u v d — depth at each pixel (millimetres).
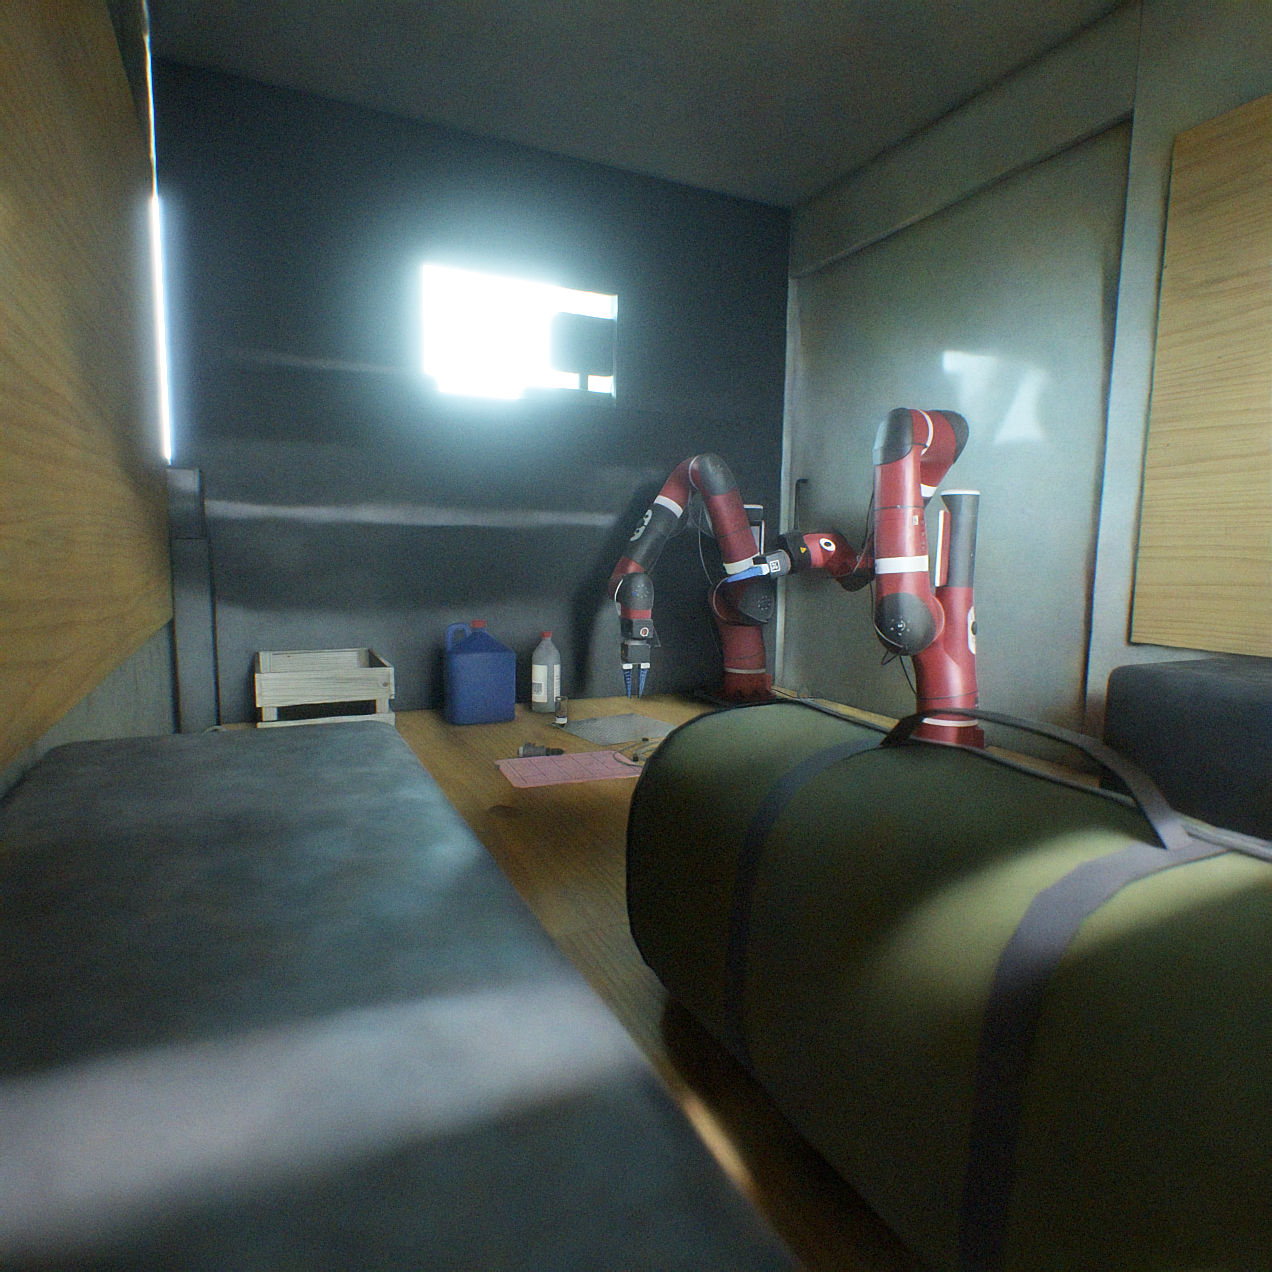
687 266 2618
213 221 2038
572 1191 239
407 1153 253
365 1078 288
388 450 2282
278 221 2101
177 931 394
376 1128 263
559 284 2442
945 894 499
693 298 2640
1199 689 1304
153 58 1948
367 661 2256
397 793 619
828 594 2728
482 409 2383
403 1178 243
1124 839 502
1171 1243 352
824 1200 610
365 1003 335
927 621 1661
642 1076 298
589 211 2457
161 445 1800
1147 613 1695
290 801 595
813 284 2743
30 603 714
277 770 676
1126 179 1761
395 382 2270
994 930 466
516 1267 213
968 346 2162
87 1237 220
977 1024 458
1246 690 1246
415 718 2283
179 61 1967
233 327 2083
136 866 471
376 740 785
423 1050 304
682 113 2162
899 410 1655
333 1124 265
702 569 2769
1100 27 1756
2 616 635
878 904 534
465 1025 321
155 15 1796
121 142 1367
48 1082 283
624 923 1055
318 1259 215
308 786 633
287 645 2224
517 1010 332
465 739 2045
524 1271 212
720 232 2656
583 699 2614
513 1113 271
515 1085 285
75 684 876
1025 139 1933
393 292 2241
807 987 578
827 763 685
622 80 2015
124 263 1349
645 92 2066
